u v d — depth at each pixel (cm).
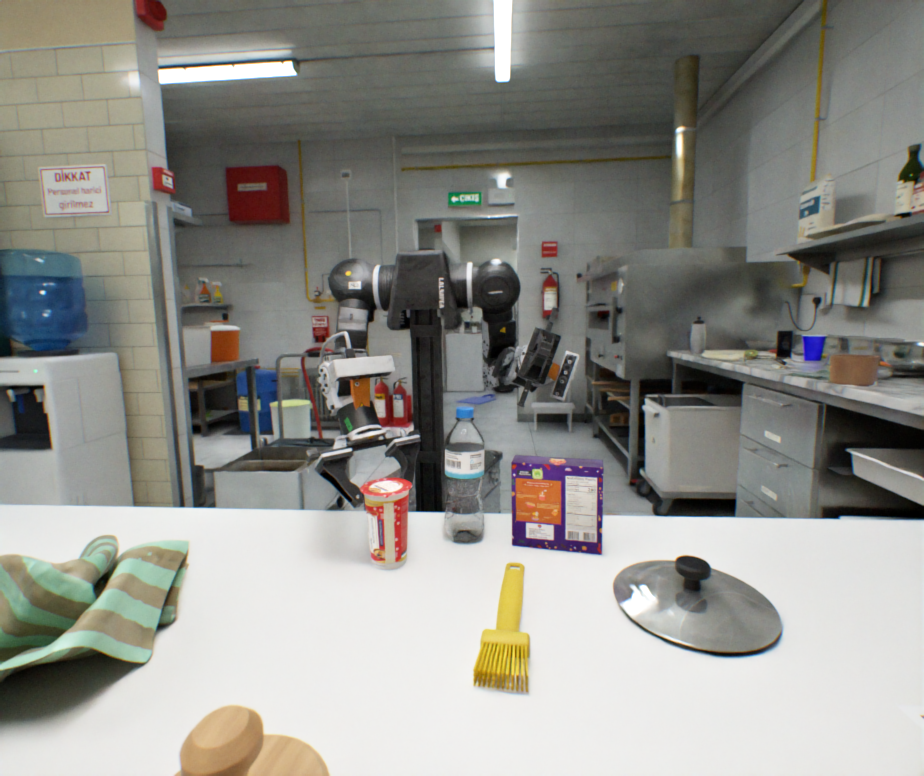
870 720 39.2
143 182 193.0
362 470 344.3
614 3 274.1
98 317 201.8
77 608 46.2
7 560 49.7
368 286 98.9
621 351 299.4
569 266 470.2
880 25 219.3
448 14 281.6
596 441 412.0
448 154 467.1
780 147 298.3
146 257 196.7
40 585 46.2
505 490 299.9
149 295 198.8
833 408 150.1
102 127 191.6
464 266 99.0
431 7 275.0
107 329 202.1
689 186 340.2
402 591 59.0
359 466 353.7
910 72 203.3
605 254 465.8
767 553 66.7
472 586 59.8
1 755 37.4
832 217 232.6
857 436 150.5
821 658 46.3
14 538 75.4
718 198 383.9
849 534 71.9
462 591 58.8
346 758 36.7
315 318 493.3
